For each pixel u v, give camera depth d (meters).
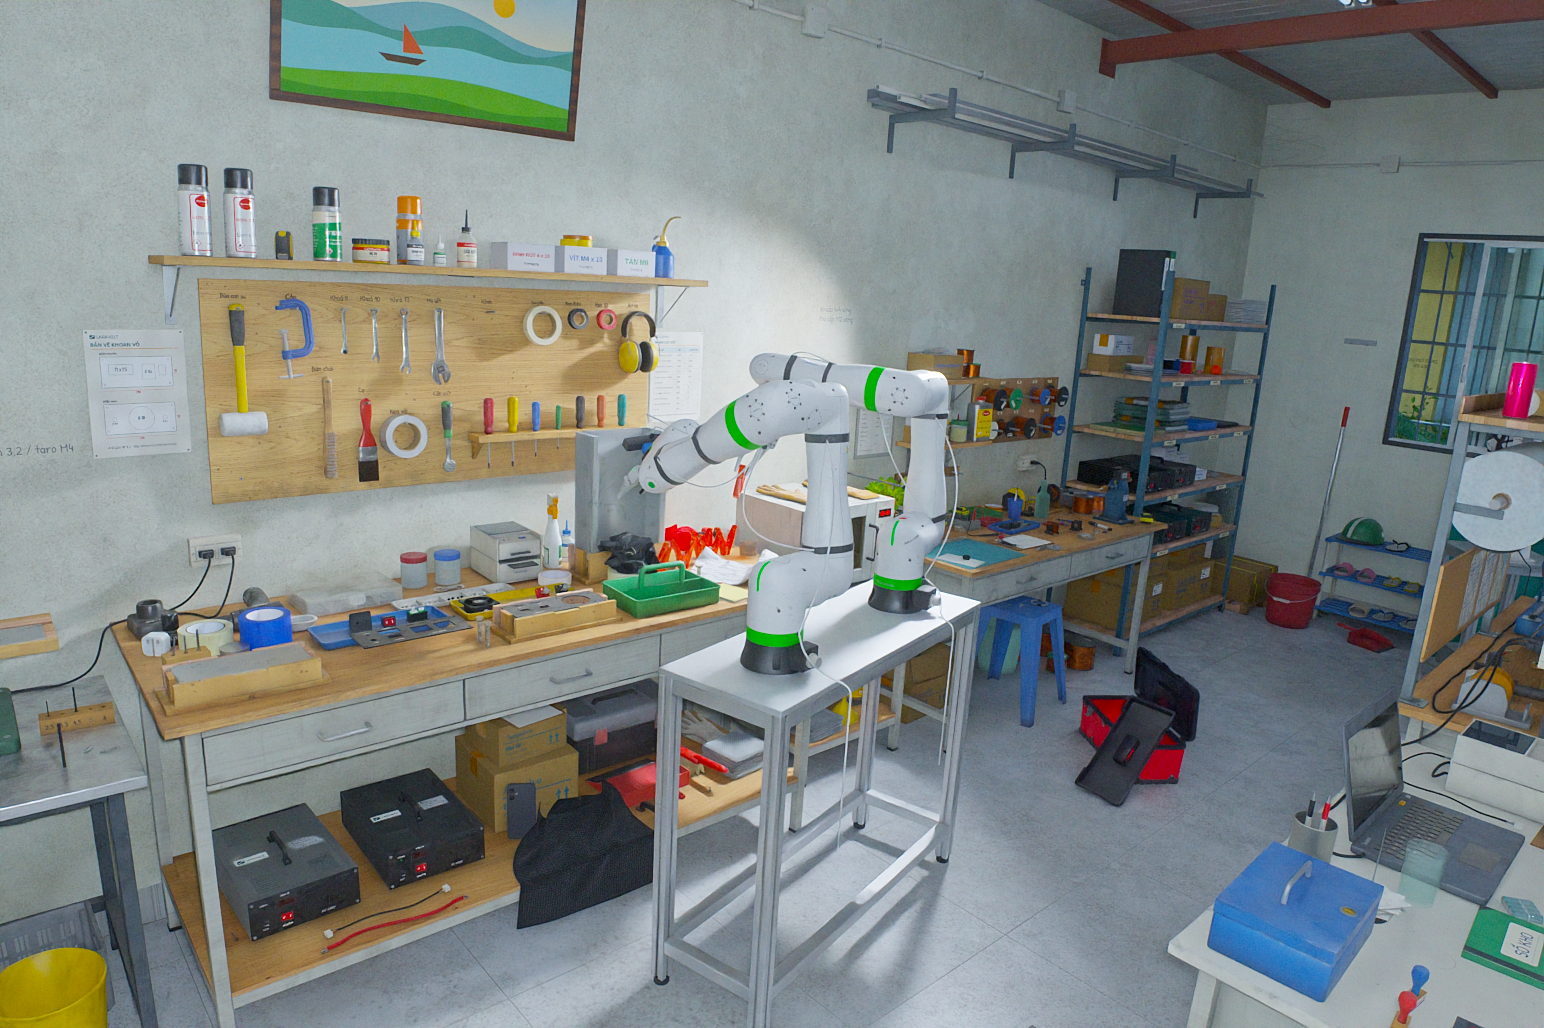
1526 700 2.403
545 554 2.906
